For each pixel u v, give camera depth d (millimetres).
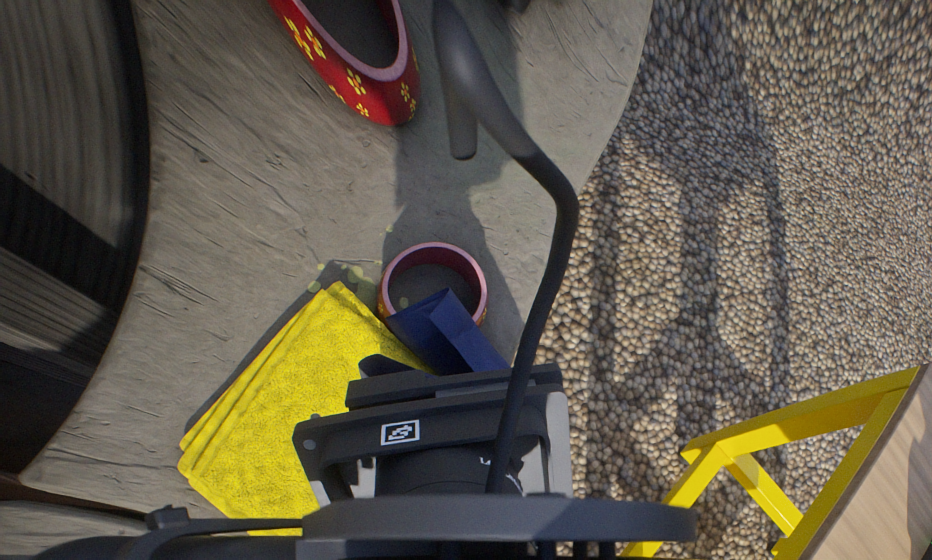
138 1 322
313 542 104
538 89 404
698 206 997
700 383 1009
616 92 434
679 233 981
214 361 320
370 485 212
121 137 406
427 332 347
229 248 322
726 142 1026
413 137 365
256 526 117
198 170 319
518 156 92
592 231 911
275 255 332
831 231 1146
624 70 436
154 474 308
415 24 368
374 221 359
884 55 1198
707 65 1000
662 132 961
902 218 1267
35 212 370
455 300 332
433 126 371
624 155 930
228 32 331
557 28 410
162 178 315
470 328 336
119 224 401
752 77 1049
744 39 1034
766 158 1071
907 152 1266
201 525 103
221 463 316
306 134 339
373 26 358
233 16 333
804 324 1108
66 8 396
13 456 689
